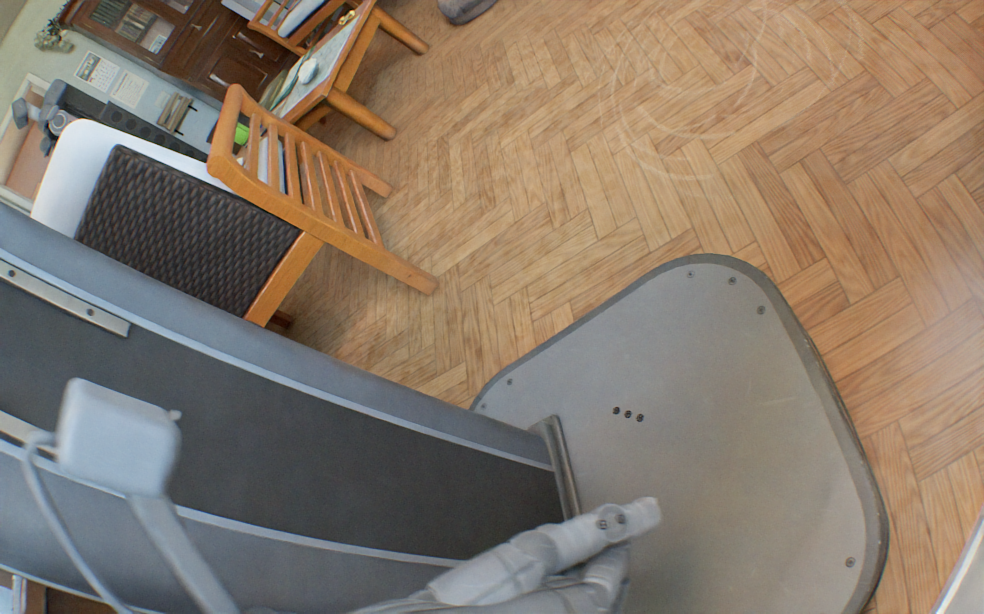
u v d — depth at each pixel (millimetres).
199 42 3464
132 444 93
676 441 484
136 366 287
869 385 554
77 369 254
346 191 1418
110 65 3420
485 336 1125
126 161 840
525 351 1029
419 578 354
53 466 212
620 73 1140
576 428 575
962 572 290
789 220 727
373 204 1762
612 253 968
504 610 136
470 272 1245
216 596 104
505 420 653
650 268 894
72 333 261
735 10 946
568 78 1274
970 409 430
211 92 3599
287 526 306
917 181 572
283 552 293
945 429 450
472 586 142
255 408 340
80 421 86
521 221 1187
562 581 152
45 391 230
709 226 835
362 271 1627
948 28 549
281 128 1459
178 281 1061
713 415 467
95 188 844
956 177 519
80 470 86
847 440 362
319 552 312
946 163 536
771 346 449
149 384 288
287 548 297
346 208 1343
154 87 3703
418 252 1439
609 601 150
